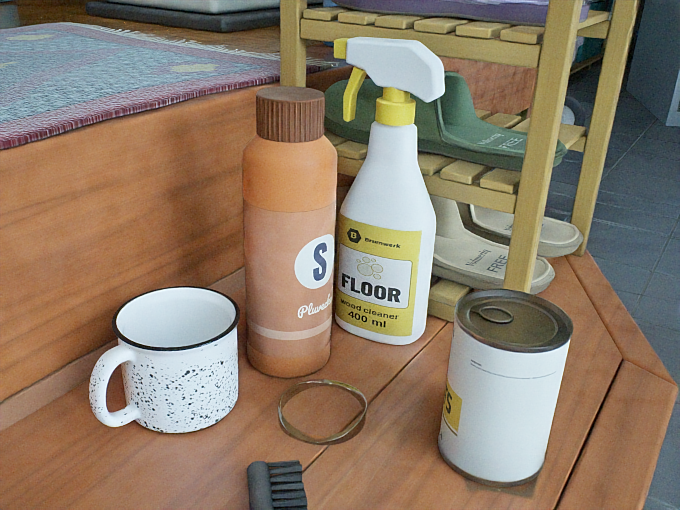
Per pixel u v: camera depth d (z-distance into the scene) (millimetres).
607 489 460
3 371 481
